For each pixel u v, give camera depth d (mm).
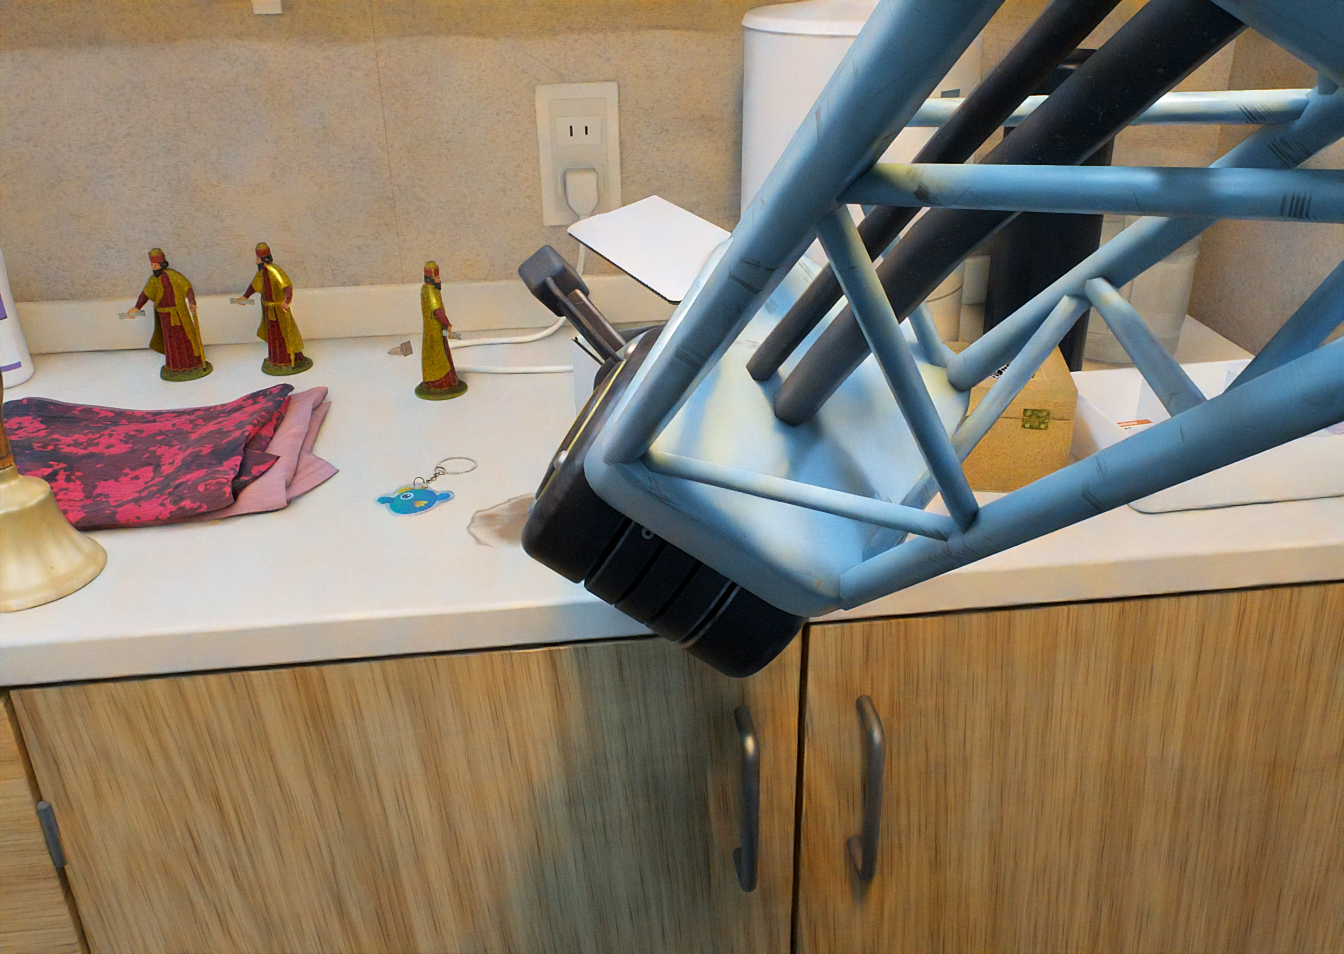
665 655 671
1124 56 137
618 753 697
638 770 704
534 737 685
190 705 648
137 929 710
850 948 789
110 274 1001
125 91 942
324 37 942
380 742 673
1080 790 753
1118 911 805
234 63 942
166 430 819
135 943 715
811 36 786
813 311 236
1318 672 735
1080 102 145
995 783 742
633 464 256
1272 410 134
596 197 996
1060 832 767
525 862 724
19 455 765
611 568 328
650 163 1015
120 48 928
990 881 778
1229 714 741
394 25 944
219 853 693
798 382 246
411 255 1024
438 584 658
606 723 687
